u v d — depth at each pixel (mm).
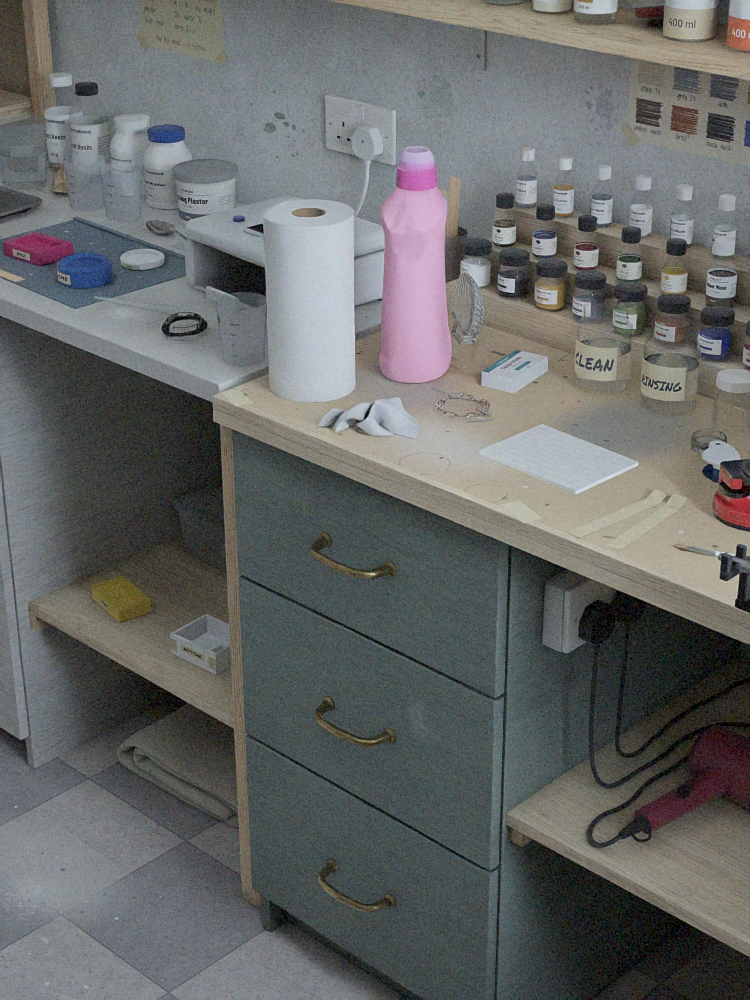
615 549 1919
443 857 2317
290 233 2179
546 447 2139
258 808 2580
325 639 2339
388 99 2737
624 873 2134
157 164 2955
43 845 2897
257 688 2483
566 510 2002
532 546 1982
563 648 2156
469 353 2418
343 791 2424
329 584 2296
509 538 2003
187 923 2725
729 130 2334
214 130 3039
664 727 2398
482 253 2489
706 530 1958
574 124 2506
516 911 2336
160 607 2941
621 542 1931
